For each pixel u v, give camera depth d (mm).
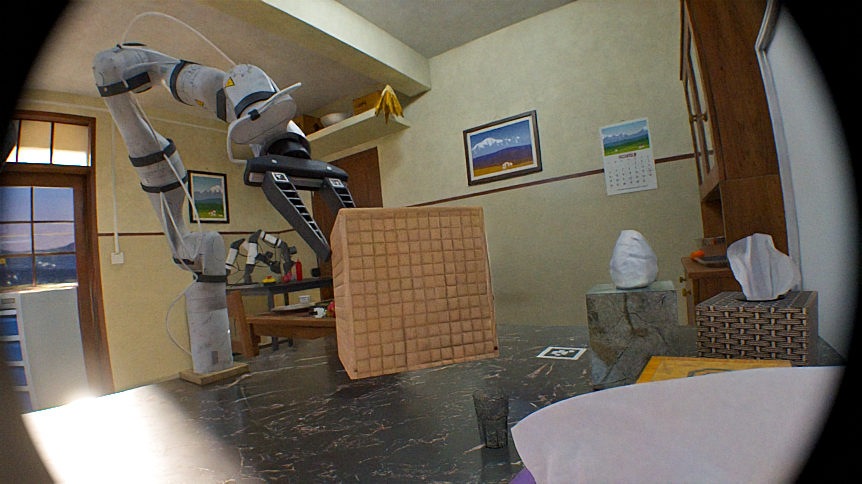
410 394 652
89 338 3036
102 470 417
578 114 2629
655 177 2373
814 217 628
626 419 137
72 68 2502
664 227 2362
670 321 526
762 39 703
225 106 583
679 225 2311
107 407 662
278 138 521
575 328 1022
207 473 423
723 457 116
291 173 470
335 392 697
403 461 432
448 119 3223
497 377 695
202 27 2427
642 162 2412
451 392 643
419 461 429
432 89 3298
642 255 569
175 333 3530
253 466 439
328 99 3919
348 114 3478
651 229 2406
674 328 524
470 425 510
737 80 1141
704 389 120
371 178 3738
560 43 2665
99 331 3019
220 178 4054
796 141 674
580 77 2604
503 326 1149
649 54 2341
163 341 3427
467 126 3125
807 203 660
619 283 598
